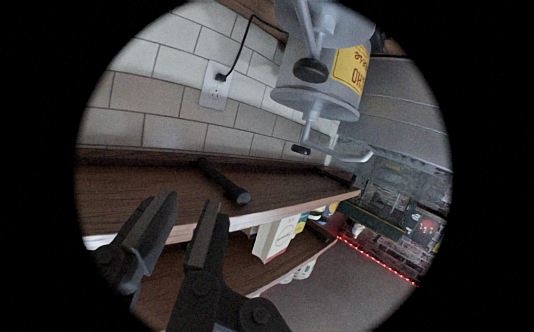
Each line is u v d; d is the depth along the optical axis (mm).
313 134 698
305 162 737
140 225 53
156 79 280
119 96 246
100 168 256
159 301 301
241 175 460
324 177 759
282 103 367
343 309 874
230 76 374
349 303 925
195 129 380
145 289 314
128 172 282
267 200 341
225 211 257
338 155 296
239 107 432
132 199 208
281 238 460
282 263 552
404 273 1227
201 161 399
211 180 367
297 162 697
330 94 239
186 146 381
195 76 328
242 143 485
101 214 154
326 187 580
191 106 352
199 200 267
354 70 235
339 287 1069
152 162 350
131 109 272
